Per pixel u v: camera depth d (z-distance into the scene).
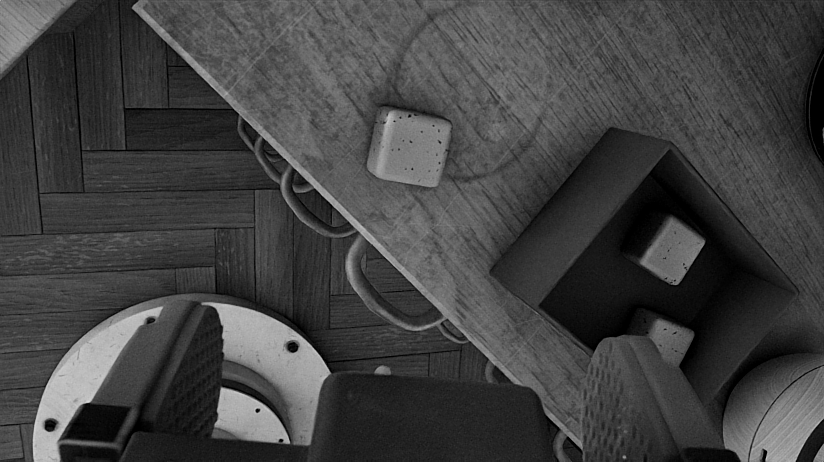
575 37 0.357
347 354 1.401
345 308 1.371
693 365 0.409
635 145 0.351
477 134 0.356
